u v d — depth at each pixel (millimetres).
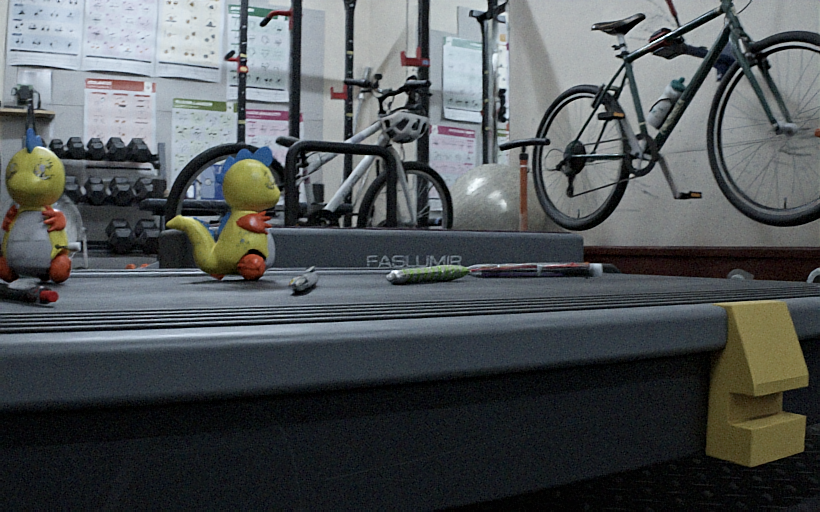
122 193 4606
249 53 5505
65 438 196
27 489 191
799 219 2173
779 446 313
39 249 531
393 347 234
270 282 609
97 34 4961
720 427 318
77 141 4750
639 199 3377
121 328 212
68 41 4865
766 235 2760
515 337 257
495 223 3671
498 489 268
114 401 194
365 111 6023
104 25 4979
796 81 2615
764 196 2765
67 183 4487
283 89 5646
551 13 3923
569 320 271
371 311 283
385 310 286
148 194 4688
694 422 320
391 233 1035
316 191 4319
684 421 317
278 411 227
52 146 4525
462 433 260
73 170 4935
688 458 571
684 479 517
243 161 640
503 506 470
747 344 308
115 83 5039
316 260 984
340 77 5907
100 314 248
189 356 203
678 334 299
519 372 263
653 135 3290
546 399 278
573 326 271
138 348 197
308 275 507
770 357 313
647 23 3297
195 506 214
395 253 1037
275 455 226
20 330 199
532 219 3729
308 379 221
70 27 4870
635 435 302
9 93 4704
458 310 286
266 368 214
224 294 449
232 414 220
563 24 3836
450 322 250
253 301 394
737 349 310
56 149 4531
